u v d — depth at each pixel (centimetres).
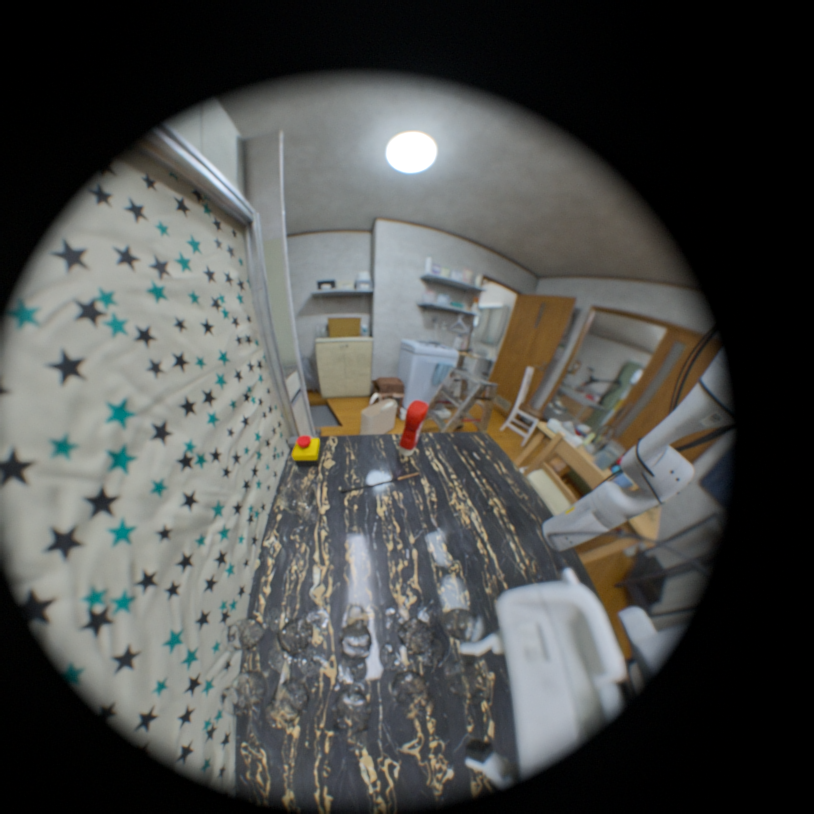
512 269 98.4
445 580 21.3
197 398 14.8
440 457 45.8
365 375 214.5
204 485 15.7
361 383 222.7
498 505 31.6
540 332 115.1
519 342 150.9
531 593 5.4
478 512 31.1
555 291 82.4
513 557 21.5
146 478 8.1
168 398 10.7
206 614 9.6
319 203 58.2
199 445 15.4
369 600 19.9
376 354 195.9
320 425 197.3
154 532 7.8
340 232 104.0
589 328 127.1
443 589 20.1
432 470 41.9
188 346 12.1
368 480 39.9
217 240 9.4
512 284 112.6
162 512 9.2
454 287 131.1
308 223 84.3
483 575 20.5
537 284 100.7
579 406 204.7
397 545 27.4
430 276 116.2
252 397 28.1
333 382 218.4
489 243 79.1
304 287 149.4
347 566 24.5
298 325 183.9
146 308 5.7
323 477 40.6
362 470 42.5
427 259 104.4
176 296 8.3
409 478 40.1
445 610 17.2
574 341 86.2
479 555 23.6
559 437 43.3
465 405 107.2
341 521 31.5
